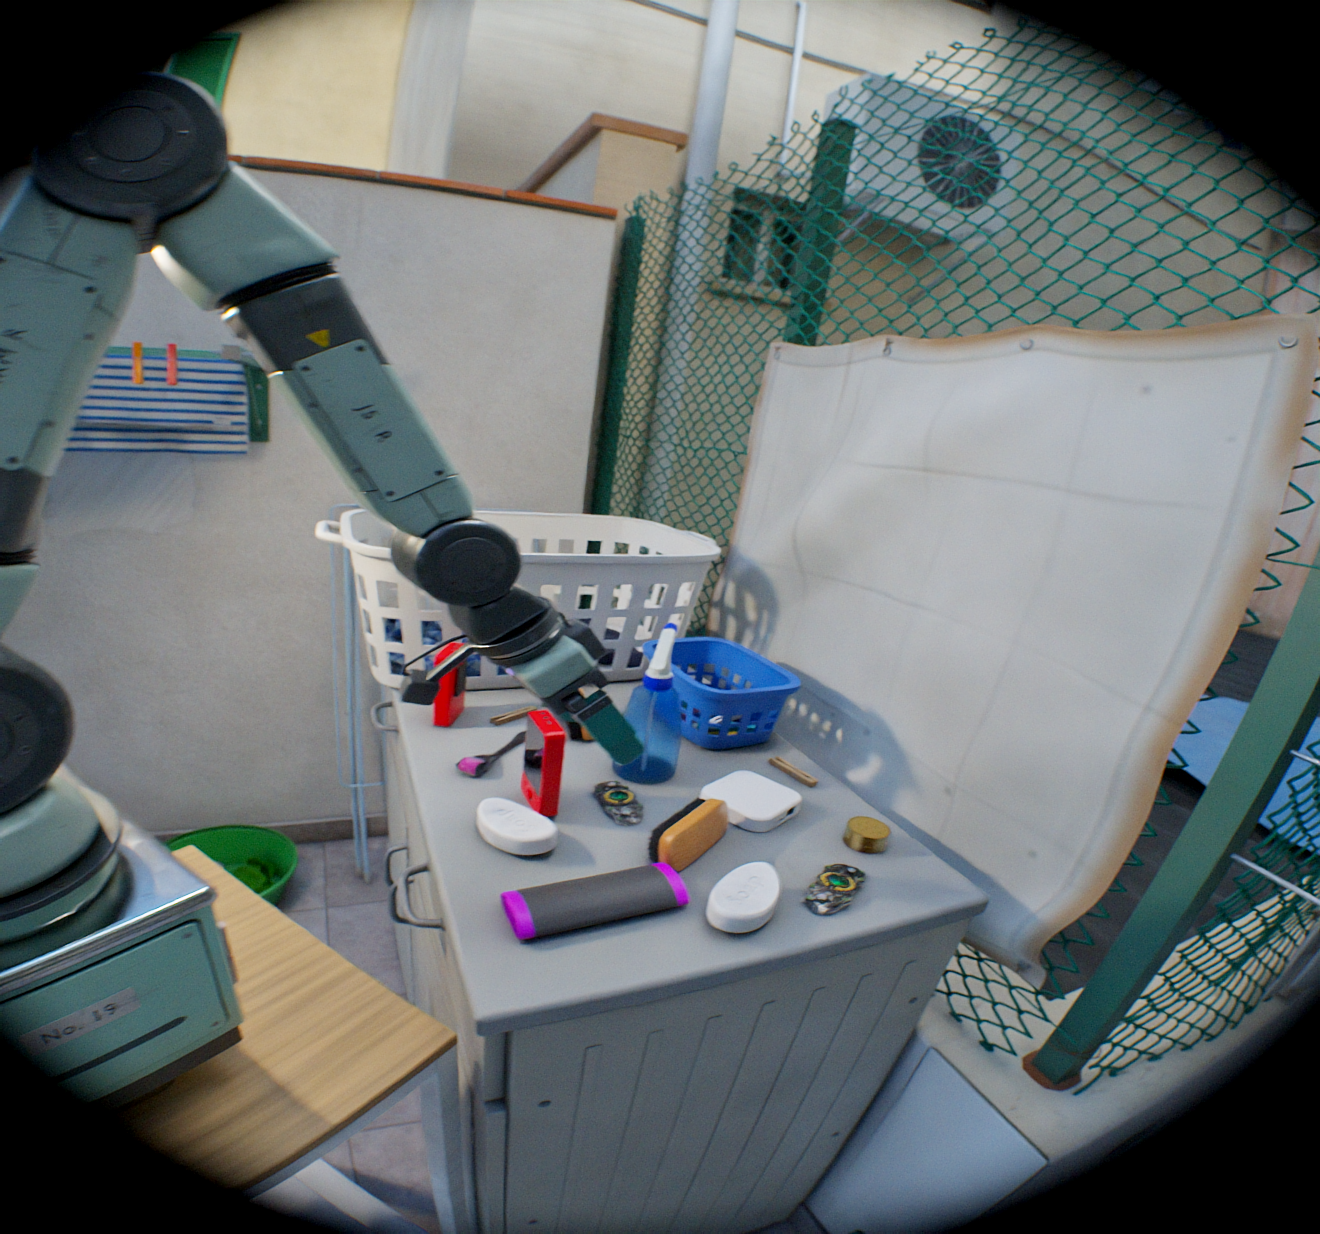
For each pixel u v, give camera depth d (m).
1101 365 0.619
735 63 2.345
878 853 0.718
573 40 2.134
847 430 0.993
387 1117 1.107
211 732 1.682
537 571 0.970
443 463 0.431
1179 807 1.724
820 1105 0.744
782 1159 0.788
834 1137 0.811
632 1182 0.678
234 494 1.498
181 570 1.517
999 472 0.738
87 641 1.495
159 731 1.633
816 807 0.801
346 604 1.605
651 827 0.732
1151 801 0.591
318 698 1.750
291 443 1.501
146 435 1.312
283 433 1.487
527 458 1.703
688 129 2.399
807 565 1.047
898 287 2.964
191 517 1.483
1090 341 0.614
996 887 0.749
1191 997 0.704
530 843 0.649
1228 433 0.524
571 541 1.829
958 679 0.787
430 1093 0.553
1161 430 0.577
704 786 0.826
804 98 2.487
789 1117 0.730
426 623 1.213
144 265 1.260
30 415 0.298
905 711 0.868
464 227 1.448
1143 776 0.591
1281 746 0.508
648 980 0.521
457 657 0.515
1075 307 3.360
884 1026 0.707
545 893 0.581
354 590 1.628
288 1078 0.473
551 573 0.979
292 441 1.500
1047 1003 0.810
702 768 0.869
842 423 1.007
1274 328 0.473
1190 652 0.563
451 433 1.616
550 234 1.516
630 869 0.632
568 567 0.983
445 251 1.455
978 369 0.755
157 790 1.685
